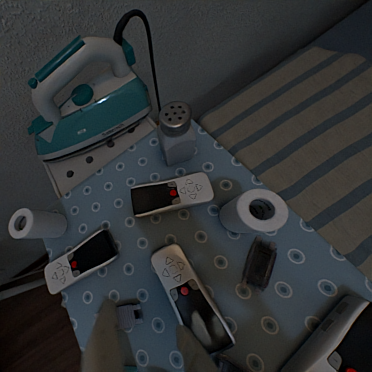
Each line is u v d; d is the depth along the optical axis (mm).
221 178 242
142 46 407
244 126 601
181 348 88
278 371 169
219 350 170
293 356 167
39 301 1156
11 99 346
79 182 334
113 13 325
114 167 297
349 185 469
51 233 254
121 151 330
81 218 283
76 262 240
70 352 1007
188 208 242
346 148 497
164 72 504
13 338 1125
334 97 551
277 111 586
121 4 321
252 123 597
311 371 150
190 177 234
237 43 576
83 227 277
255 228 149
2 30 266
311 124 544
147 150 290
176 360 193
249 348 180
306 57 619
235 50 599
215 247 218
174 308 192
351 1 763
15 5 253
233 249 212
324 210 466
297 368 156
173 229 238
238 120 615
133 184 277
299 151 529
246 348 181
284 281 189
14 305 1196
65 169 354
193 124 281
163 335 204
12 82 324
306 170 507
